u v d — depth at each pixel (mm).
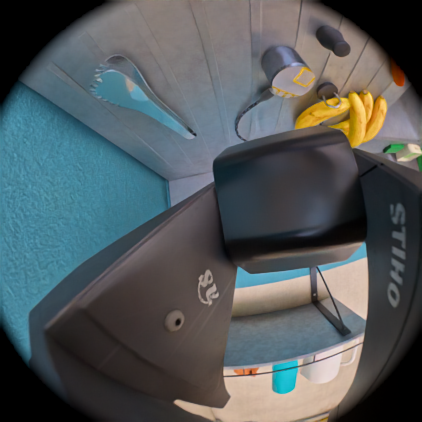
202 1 74
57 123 174
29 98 103
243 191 50
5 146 86
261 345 349
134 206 407
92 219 259
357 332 251
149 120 270
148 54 136
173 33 113
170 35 115
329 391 414
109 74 120
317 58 145
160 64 156
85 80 137
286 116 305
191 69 176
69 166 211
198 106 259
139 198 436
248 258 52
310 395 435
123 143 319
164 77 182
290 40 124
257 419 456
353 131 249
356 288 480
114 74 123
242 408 486
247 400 491
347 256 51
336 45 88
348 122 288
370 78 145
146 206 469
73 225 213
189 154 438
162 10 78
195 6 80
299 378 469
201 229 51
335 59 136
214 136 368
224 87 220
